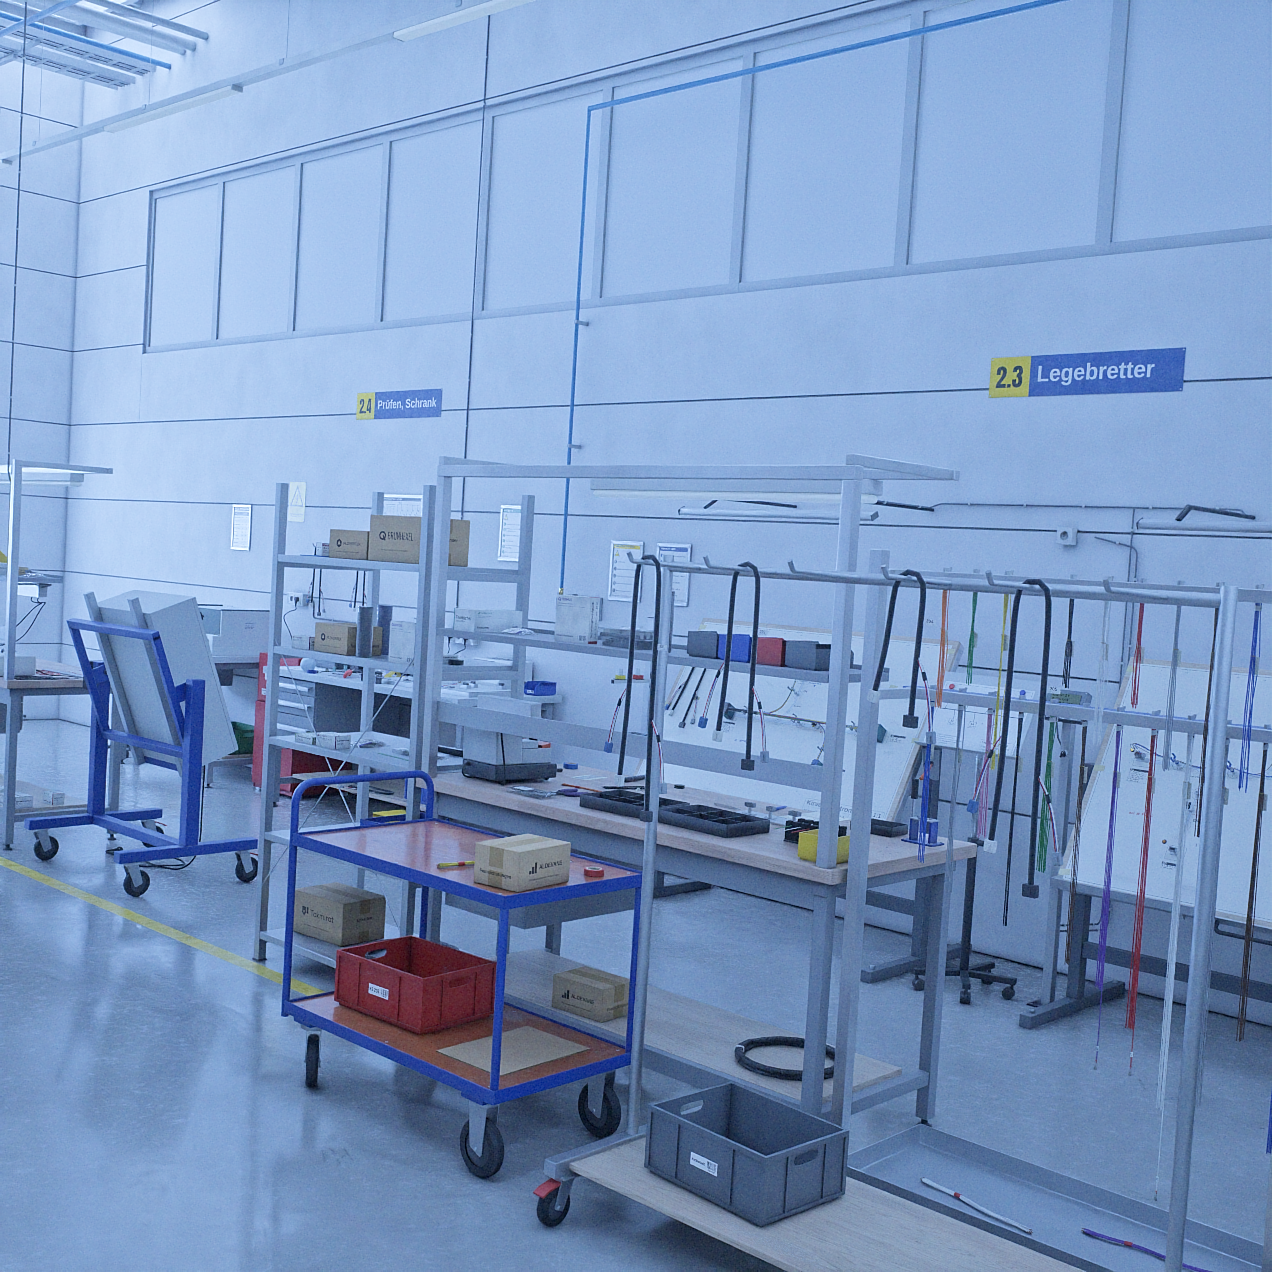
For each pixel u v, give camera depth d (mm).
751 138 7734
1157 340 6182
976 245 6824
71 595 12811
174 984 5548
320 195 10380
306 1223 3670
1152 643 6193
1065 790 5897
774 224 7629
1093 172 6432
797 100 7530
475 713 5057
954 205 6904
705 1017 4881
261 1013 5271
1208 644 6031
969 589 3235
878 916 7121
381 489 9809
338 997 4581
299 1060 4818
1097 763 5829
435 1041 4298
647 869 3884
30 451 12604
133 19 12097
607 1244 3656
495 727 4987
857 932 4008
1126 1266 3612
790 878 4151
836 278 7338
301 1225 3658
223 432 11144
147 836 7231
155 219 11940
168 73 11712
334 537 5617
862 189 7256
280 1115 4348
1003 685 6040
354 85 10026
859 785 3992
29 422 12578
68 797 8143
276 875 7450
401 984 4391
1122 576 6284
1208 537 6036
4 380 12397
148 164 11924
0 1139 4059
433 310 9522
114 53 11598
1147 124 6266
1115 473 6306
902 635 7033
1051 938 5937
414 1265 3489
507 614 5139
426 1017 4350
